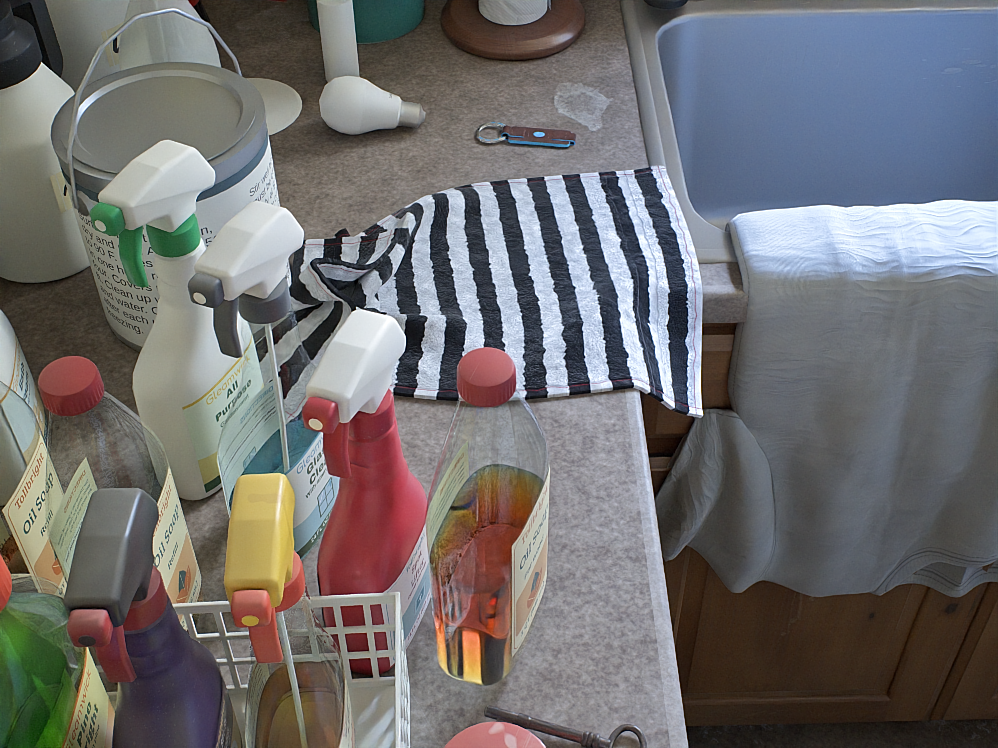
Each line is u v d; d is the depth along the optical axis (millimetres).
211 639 834
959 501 1365
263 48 1482
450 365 1107
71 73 1309
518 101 1401
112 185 831
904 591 1523
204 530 988
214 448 981
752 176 1683
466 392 738
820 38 1550
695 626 1568
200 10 1492
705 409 1289
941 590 1487
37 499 856
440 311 1155
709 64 1571
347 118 1321
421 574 891
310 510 940
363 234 1234
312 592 947
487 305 1161
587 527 988
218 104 1056
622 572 957
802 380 1242
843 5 1536
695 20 1529
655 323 1165
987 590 1536
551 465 1032
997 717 1733
